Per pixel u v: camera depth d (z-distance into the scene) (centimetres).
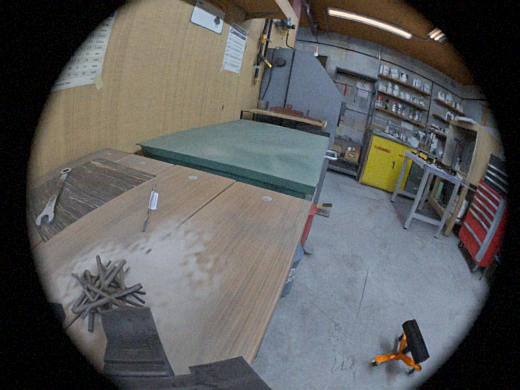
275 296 18.7
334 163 392.6
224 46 87.1
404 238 209.6
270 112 125.1
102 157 42.0
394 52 282.5
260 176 48.6
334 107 139.8
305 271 150.7
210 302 16.8
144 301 14.1
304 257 164.7
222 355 12.5
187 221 26.7
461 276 149.8
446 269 161.6
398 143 301.7
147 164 41.5
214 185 37.3
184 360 11.3
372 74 317.7
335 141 389.5
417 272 157.7
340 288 138.3
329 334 103.5
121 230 22.1
